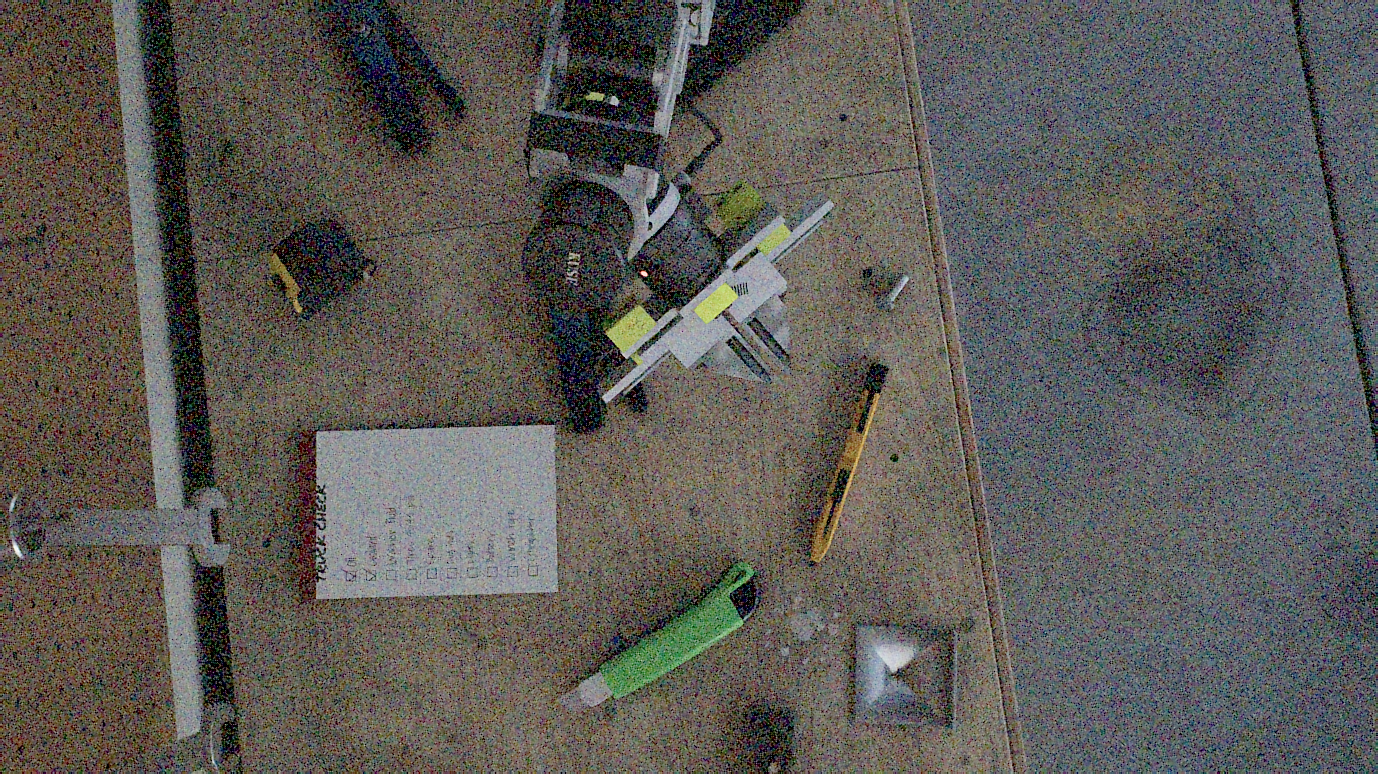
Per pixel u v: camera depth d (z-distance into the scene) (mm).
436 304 1147
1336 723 1993
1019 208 2079
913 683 1110
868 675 1110
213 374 1139
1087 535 2023
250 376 1139
